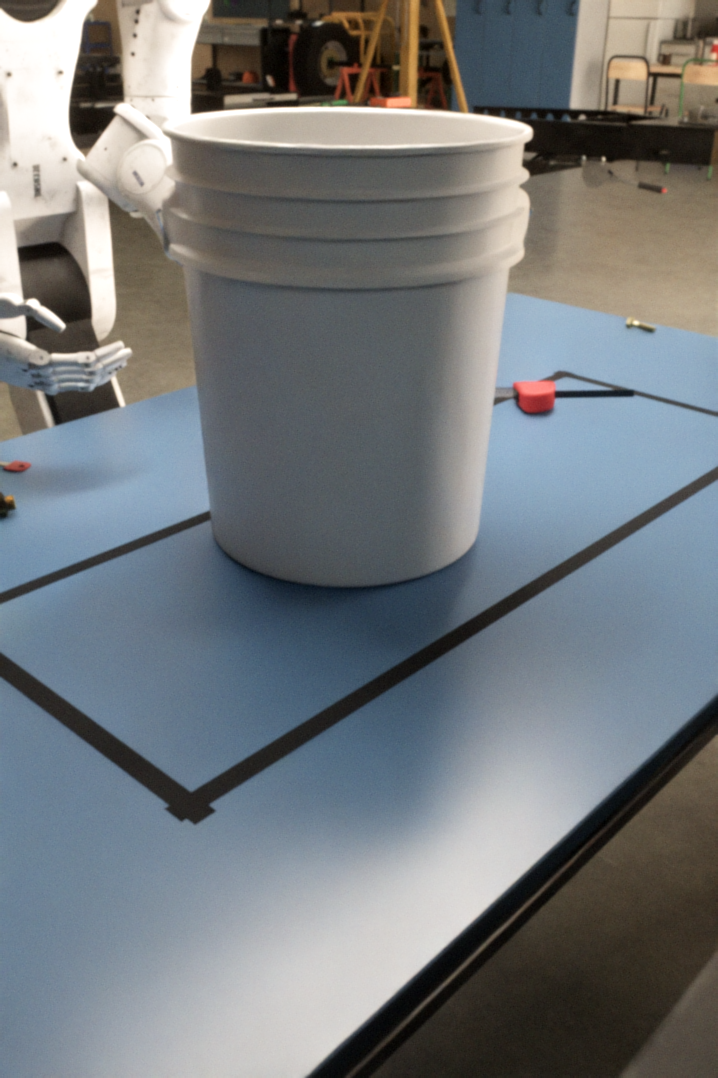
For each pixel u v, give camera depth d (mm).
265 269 772
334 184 735
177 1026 516
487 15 8751
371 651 818
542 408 1289
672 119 4825
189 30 1439
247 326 809
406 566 906
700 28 10029
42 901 587
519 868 614
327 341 793
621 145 4707
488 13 8738
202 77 14674
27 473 1117
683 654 820
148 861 615
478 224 786
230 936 566
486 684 780
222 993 534
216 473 919
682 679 789
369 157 726
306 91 11100
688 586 916
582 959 1418
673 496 1084
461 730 730
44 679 779
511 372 1446
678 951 1432
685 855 1595
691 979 1391
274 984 539
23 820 645
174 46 1433
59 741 714
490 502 1066
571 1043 1303
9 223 1351
